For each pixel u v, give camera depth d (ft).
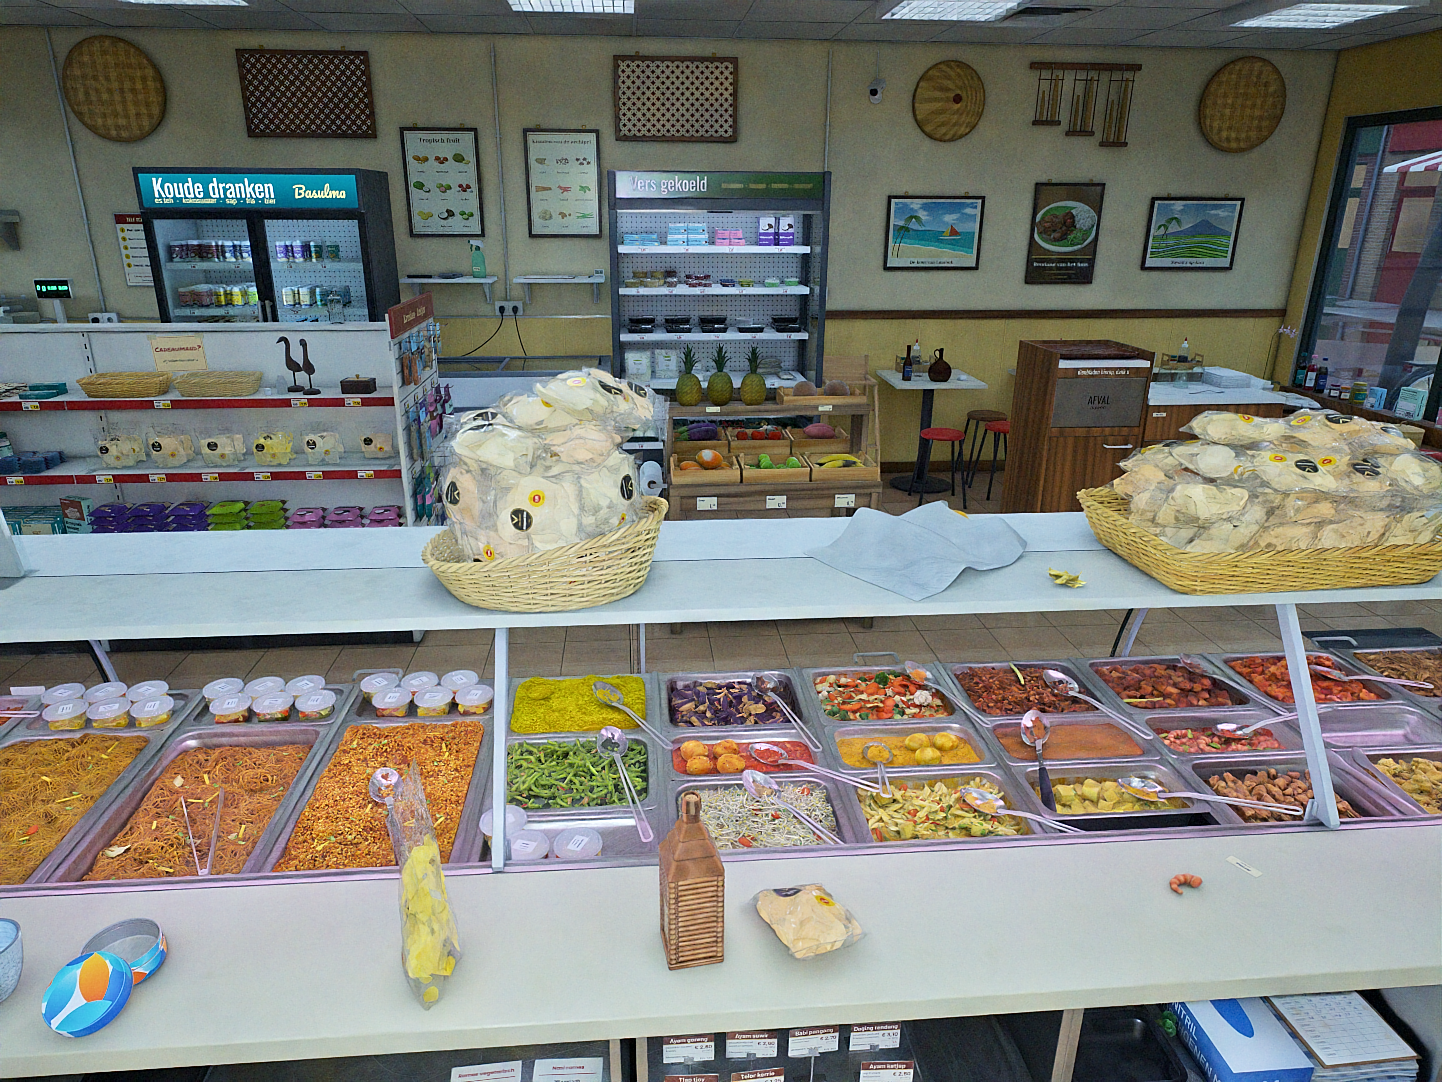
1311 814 5.240
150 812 5.845
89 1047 3.754
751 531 6.057
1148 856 4.891
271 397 12.308
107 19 16.925
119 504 12.661
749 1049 4.525
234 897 4.570
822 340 18.099
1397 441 5.304
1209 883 4.697
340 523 12.764
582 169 19.085
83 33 17.613
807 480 13.045
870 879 4.715
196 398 12.224
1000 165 19.775
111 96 17.972
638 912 4.488
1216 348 21.504
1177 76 19.469
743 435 14.621
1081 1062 4.661
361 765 6.050
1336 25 15.677
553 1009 3.944
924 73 19.008
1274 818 5.854
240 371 12.772
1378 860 4.867
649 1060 4.771
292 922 4.413
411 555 5.615
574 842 5.241
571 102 18.696
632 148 19.073
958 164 19.698
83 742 6.356
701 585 5.194
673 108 18.836
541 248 19.576
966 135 19.518
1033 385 15.364
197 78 18.016
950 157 19.638
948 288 20.552
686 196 17.045
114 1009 3.828
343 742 6.352
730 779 5.982
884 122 19.302
